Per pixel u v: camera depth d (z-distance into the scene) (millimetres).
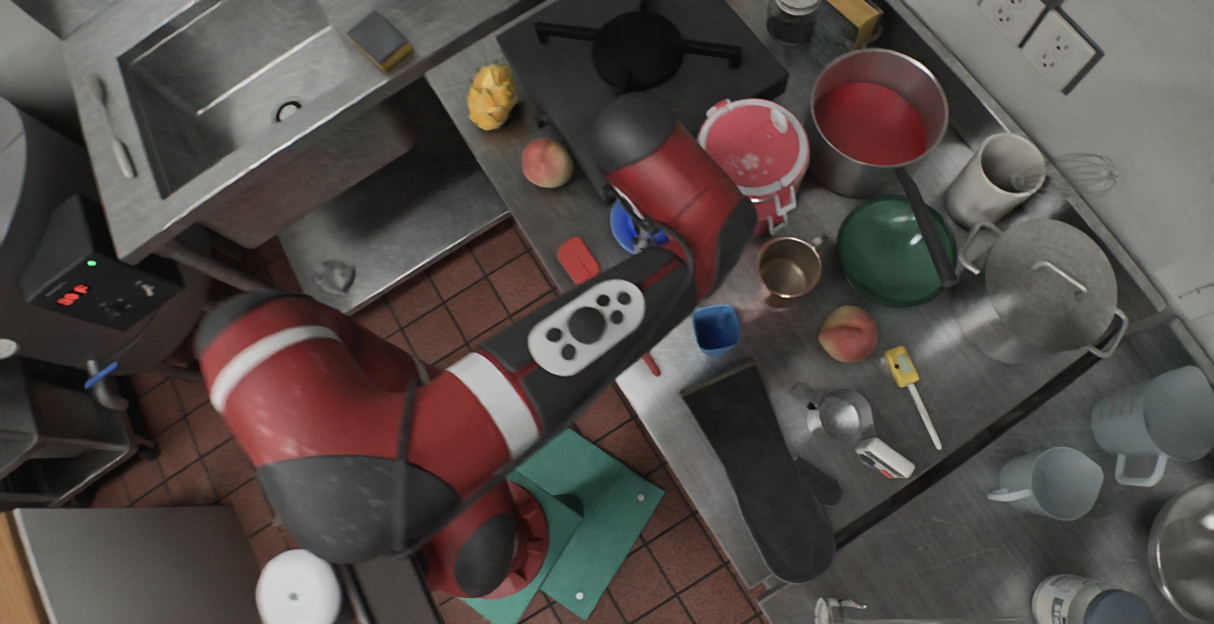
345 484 417
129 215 1178
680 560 1753
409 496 433
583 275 1030
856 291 986
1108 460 879
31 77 1386
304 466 418
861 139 1015
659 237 955
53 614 1133
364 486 420
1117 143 785
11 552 1151
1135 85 711
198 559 1644
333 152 1329
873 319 972
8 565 1145
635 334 530
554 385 489
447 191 1943
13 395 1577
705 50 994
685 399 952
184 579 1551
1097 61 740
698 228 587
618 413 1874
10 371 1597
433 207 1934
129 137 1229
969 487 895
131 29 1311
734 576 1729
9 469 1525
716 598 1717
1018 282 825
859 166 925
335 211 1970
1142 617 692
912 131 1010
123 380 2085
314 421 433
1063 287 815
